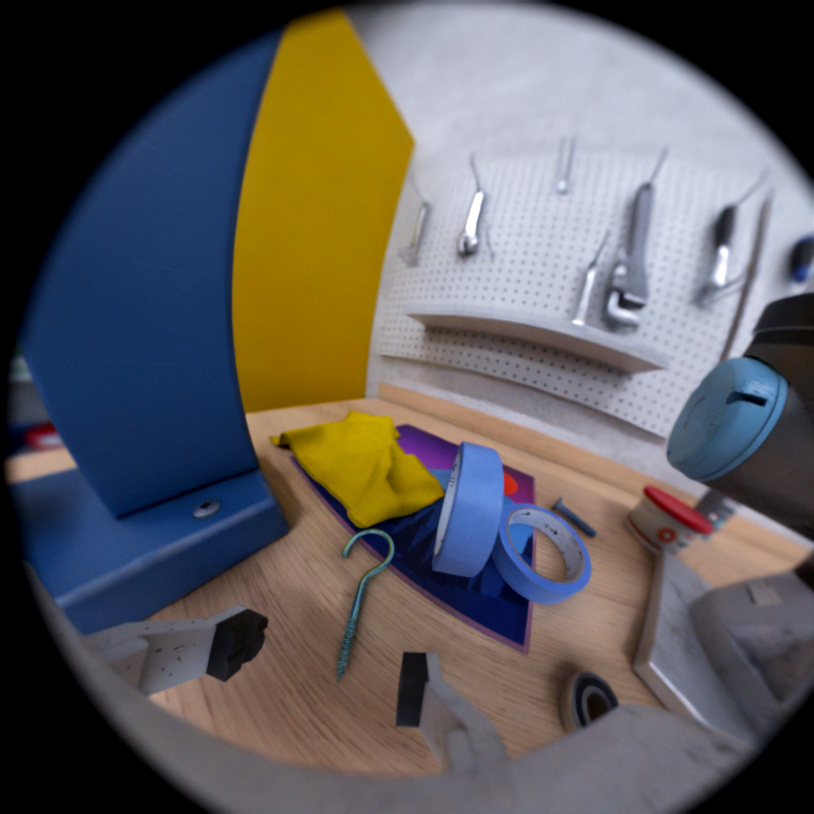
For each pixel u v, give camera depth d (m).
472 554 0.068
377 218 0.317
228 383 0.063
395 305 0.432
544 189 0.182
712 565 0.102
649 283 0.172
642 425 0.253
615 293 0.191
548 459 0.372
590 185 0.143
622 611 0.077
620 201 0.134
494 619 0.077
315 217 0.208
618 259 0.169
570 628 0.071
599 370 0.271
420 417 0.455
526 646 0.063
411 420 0.413
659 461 0.260
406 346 0.456
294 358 0.340
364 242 0.334
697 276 0.121
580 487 0.274
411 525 0.137
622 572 0.111
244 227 0.126
